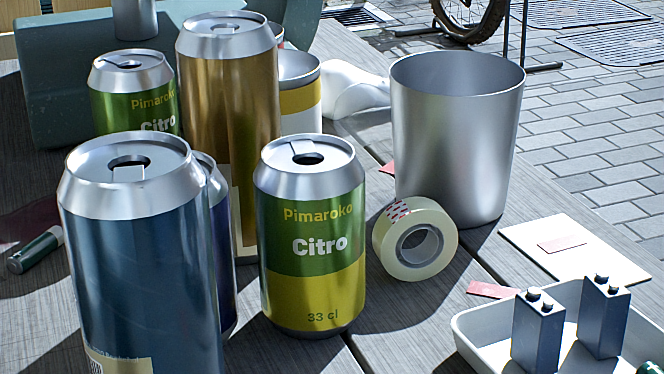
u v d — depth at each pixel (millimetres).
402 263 588
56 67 815
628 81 3360
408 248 633
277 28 754
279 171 489
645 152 2784
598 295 496
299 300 517
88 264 376
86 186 364
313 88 651
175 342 396
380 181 728
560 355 517
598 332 502
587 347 517
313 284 512
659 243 2287
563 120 3023
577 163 2719
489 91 685
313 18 895
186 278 387
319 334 532
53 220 677
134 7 864
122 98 640
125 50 683
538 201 693
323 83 810
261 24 567
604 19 4067
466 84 692
